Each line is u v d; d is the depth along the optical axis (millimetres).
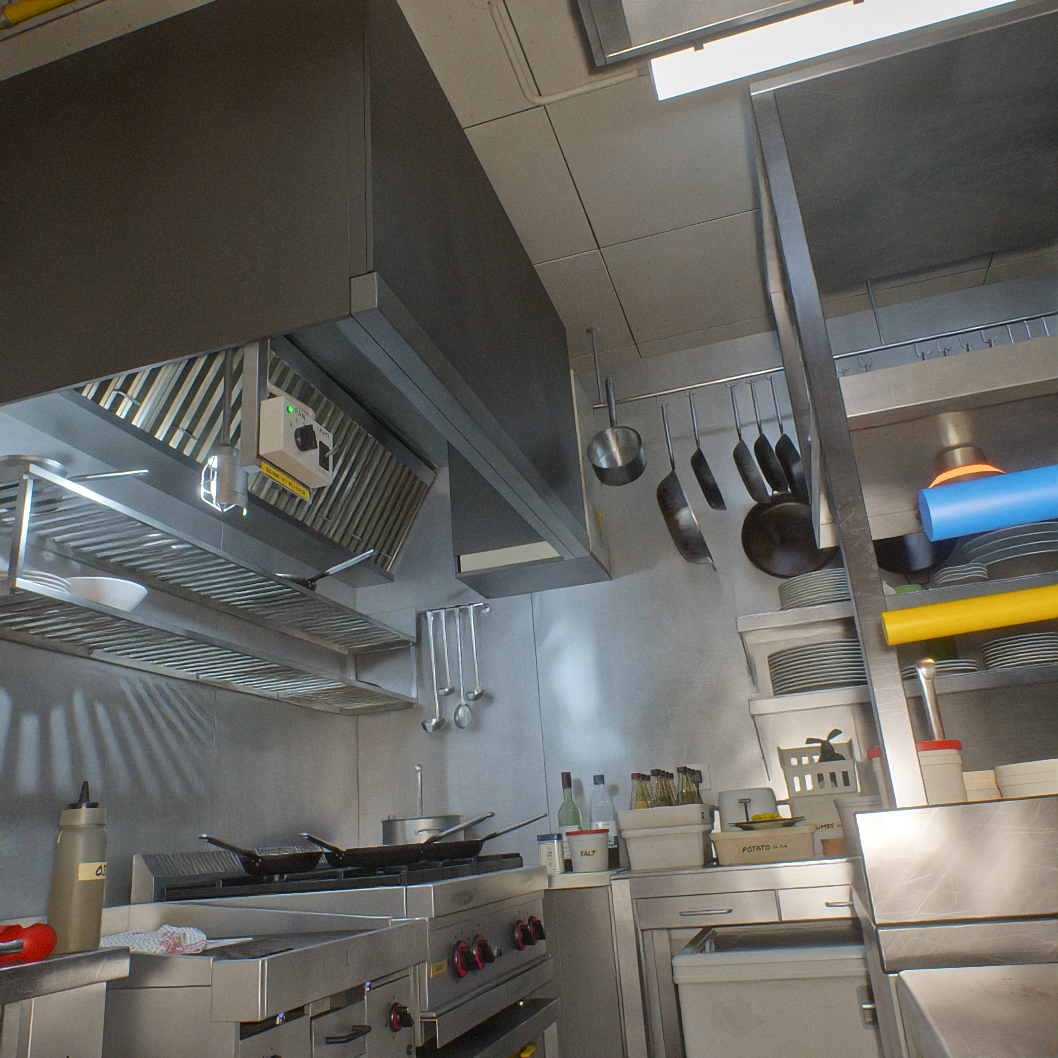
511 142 2270
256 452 1459
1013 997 602
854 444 1136
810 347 1003
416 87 1890
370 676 3296
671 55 1999
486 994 1987
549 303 2908
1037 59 1107
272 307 1522
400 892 1822
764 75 2125
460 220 2047
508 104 2152
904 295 3084
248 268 1567
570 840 2626
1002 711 2650
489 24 1935
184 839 2262
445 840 2782
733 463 3130
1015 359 932
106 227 1711
